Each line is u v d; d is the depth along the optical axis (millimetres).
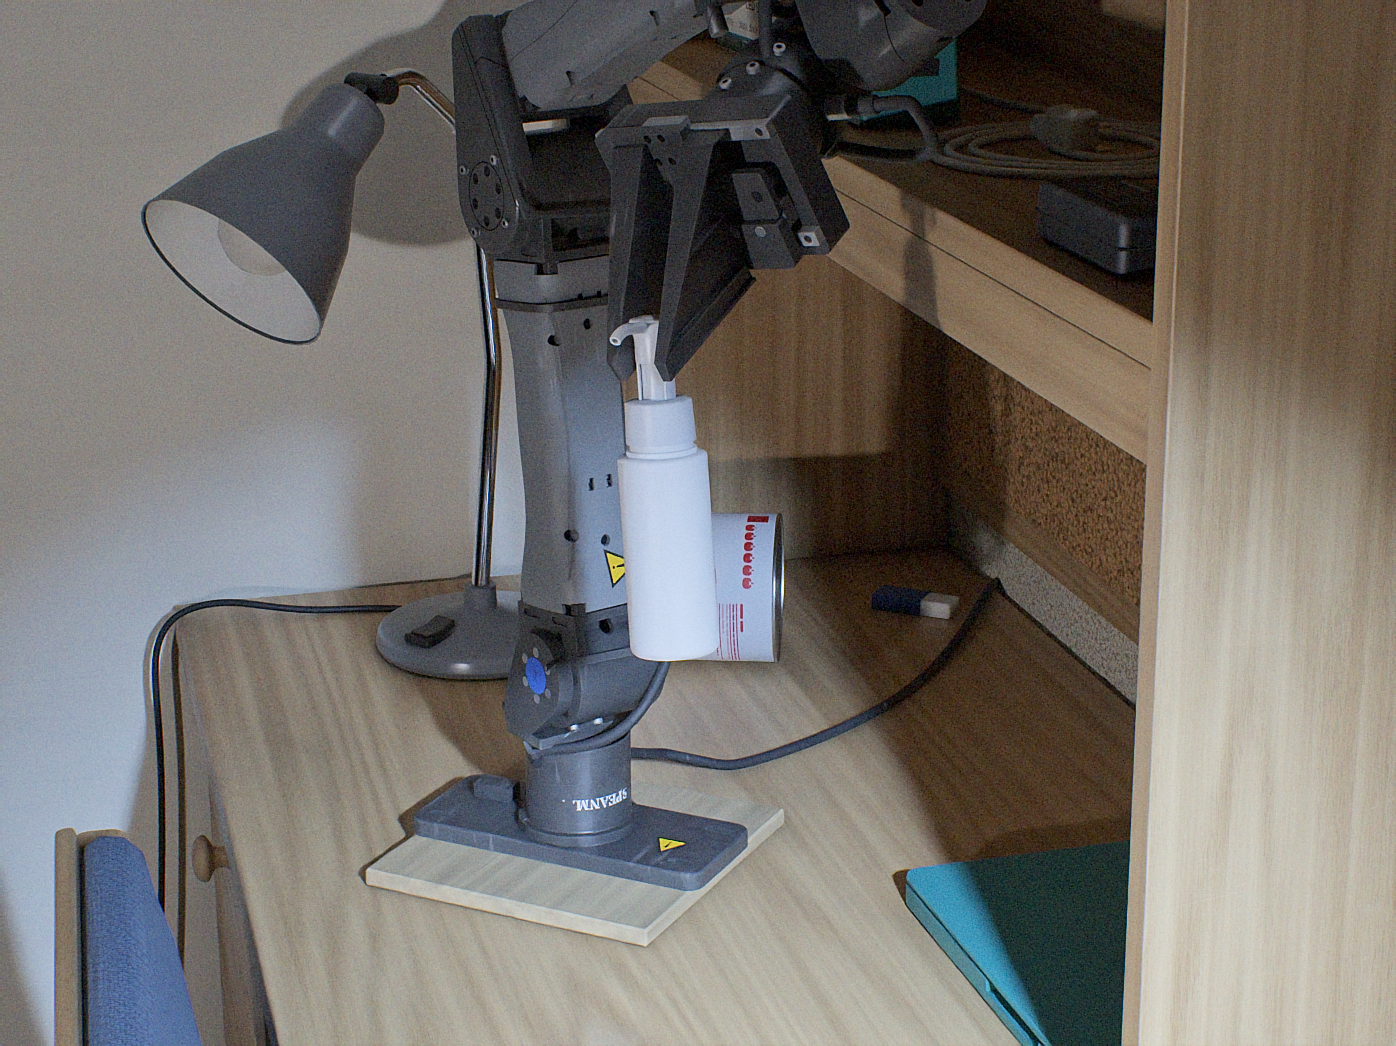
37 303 1906
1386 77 1042
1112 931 1409
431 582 2024
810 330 2020
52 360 1920
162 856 1994
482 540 1867
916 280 1348
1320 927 1144
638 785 1620
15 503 1941
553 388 1444
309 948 1440
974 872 1480
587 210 1416
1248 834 1122
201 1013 2089
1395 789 1134
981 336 1264
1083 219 1180
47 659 1979
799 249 1175
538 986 1396
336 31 1907
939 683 1812
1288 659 1103
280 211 1612
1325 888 1139
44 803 2009
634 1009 1371
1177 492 1068
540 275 1422
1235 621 1092
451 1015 1367
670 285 1151
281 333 1701
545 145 1420
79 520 1957
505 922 1469
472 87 1419
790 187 1165
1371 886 1145
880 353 2040
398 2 1912
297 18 1897
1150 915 1120
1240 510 1078
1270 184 1041
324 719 1758
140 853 1449
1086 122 1438
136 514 1966
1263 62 1027
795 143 1156
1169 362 1053
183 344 1941
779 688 1806
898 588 1964
